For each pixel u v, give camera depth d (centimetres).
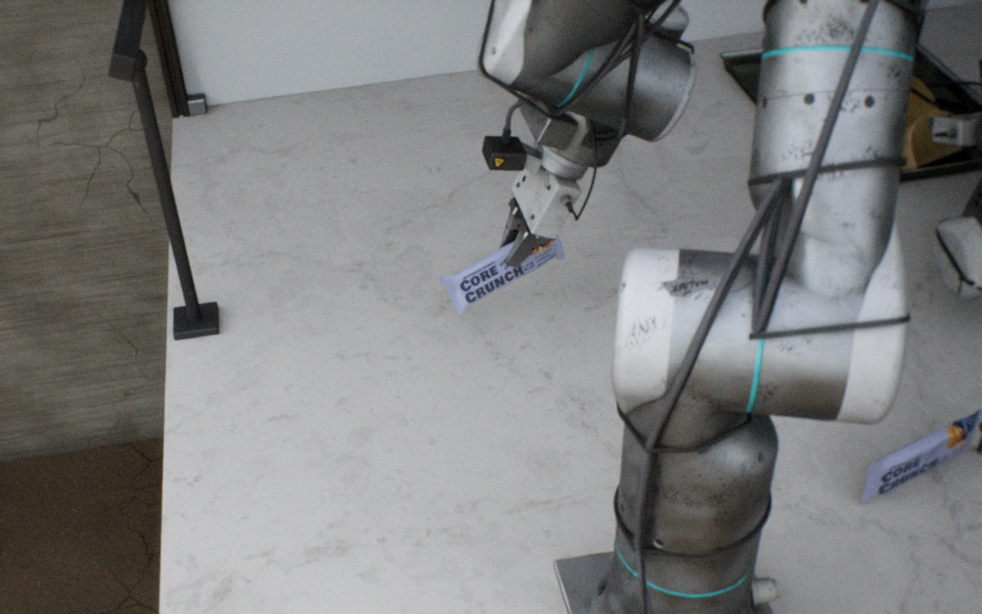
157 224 222.0
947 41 197.7
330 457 134.8
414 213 171.7
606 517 124.4
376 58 200.6
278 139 191.7
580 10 105.6
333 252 165.9
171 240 146.3
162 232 223.3
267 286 161.1
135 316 235.1
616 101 117.1
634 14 103.7
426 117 193.1
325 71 201.0
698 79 195.0
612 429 134.4
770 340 82.3
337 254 165.5
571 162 133.7
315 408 141.4
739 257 82.1
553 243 145.9
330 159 185.4
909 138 165.8
